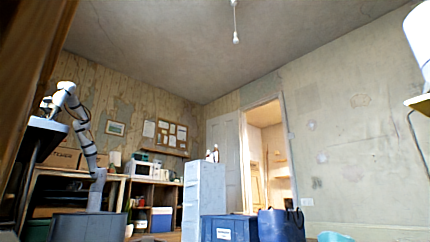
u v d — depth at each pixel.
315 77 3.059
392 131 2.255
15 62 0.278
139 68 3.619
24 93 0.275
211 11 2.558
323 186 2.615
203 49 3.177
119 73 3.719
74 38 2.977
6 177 0.818
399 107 2.263
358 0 2.416
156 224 3.029
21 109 0.269
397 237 2.007
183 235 2.091
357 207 2.311
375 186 2.243
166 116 4.150
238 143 3.709
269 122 5.910
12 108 0.263
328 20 2.676
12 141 0.256
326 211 2.522
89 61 3.417
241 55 3.300
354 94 2.621
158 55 3.306
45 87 0.650
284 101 3.359
